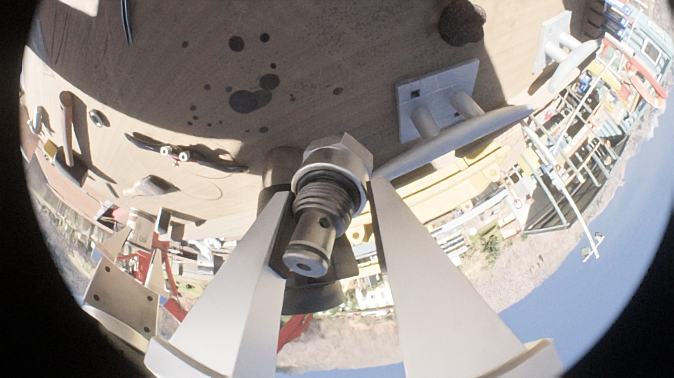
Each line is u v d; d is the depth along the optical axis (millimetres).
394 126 260
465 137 189
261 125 203
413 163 187
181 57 125
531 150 3857
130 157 171
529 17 178
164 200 272
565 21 181
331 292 119
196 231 349
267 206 61
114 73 97
